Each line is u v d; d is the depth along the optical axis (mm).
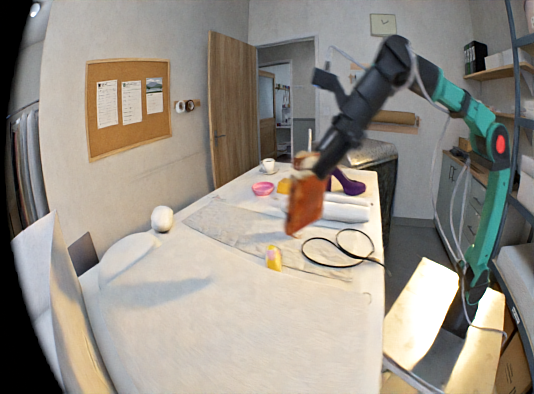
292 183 313
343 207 713
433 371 239
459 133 1882
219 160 2158
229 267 380
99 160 878
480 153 275
